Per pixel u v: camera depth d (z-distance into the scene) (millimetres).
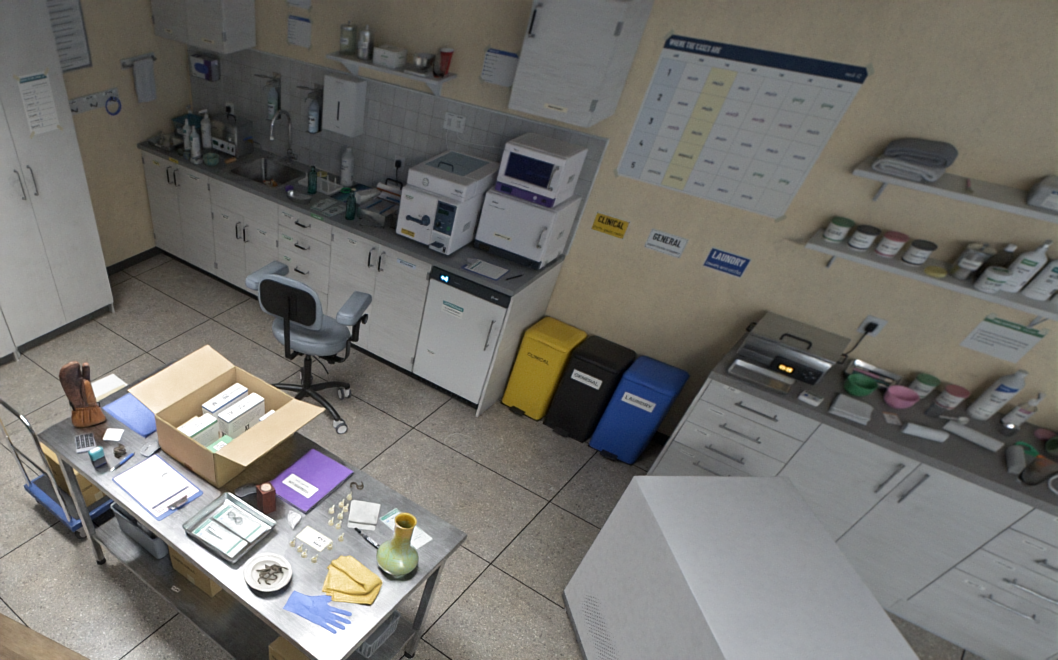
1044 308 2461
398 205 4026
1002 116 2380
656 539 2349
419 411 4238
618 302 3715
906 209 2692
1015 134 2384
